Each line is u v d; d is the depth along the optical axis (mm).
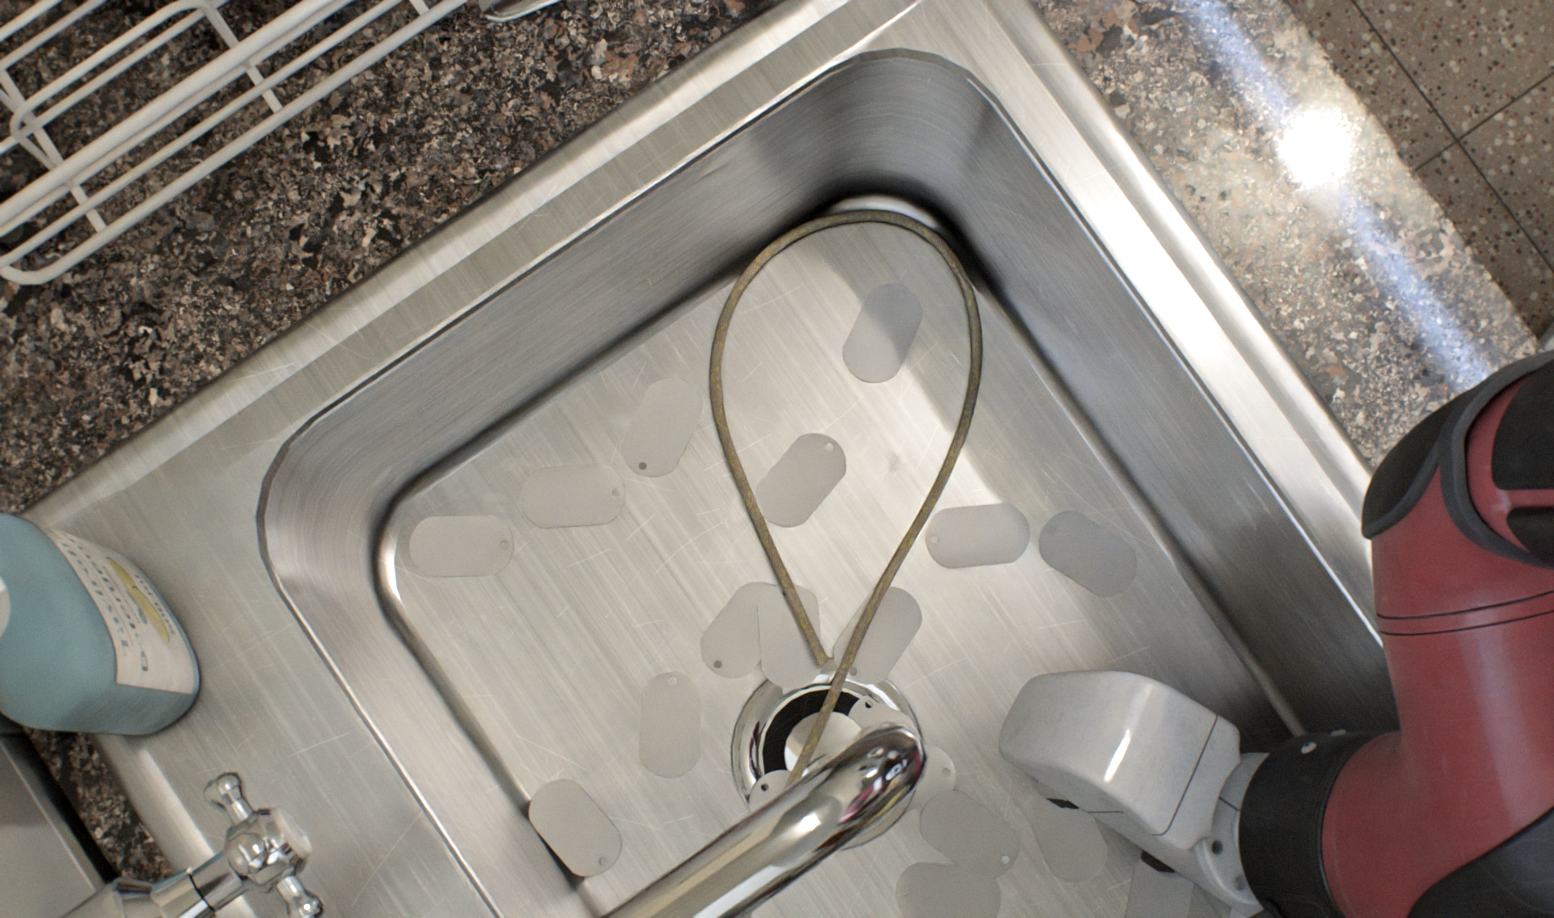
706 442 1084
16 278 897
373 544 1071
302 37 934
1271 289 920
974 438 1084
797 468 1082
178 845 889
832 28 932
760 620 1071
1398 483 751
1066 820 1061
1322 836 836
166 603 903
